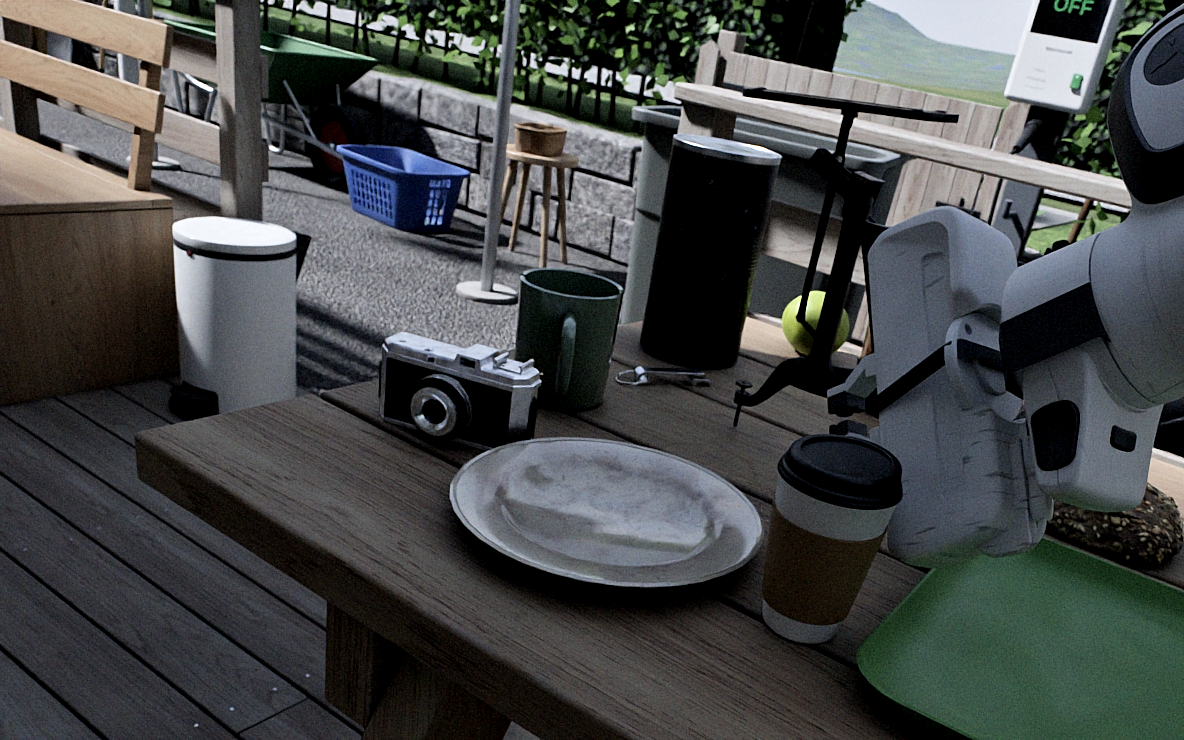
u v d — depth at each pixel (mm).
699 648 515
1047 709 512
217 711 1456
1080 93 2982
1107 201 1310
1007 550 495
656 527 615
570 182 4553
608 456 675
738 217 873
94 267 2240
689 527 623
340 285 3446
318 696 1524
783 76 3695
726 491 654
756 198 874
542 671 474
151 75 2259
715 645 520
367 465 635
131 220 2267
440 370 670
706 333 918
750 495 708
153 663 1525
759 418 850
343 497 592
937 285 541
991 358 517
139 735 1386
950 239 524
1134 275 424
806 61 4606
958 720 490
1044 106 3056
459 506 569
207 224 2230
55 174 2333
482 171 4821
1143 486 477
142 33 2213
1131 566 710
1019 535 491
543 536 580
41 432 2118
